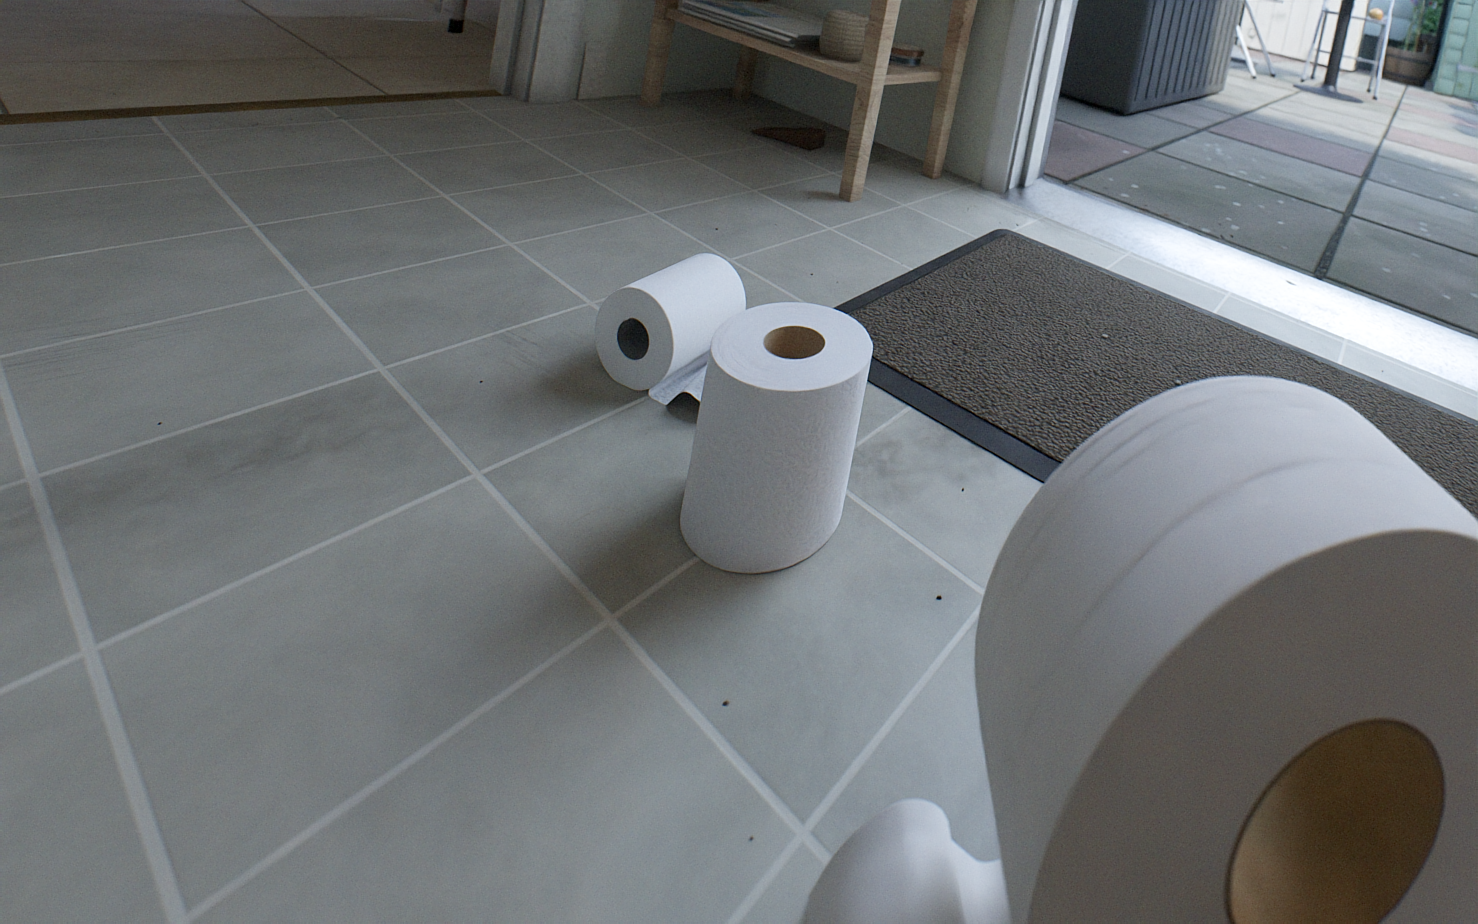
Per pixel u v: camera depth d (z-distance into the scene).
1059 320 0.800
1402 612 0.246
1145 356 0.761
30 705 0.303
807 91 1.444
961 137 1.257
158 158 0.765
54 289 0.545
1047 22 1.208
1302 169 1.882
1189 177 1.565
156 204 0.681
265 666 0.334
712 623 0.395
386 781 0.302
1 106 0.813
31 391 0.453
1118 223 1.145
